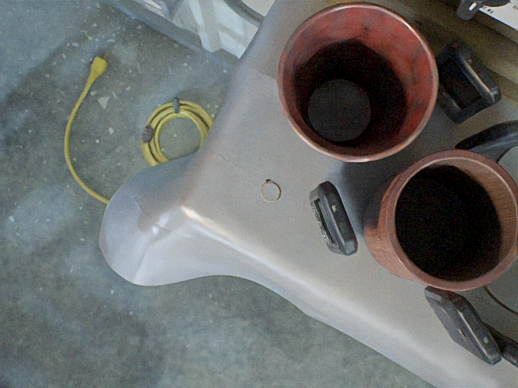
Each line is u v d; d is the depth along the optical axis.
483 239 0.683
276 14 0.771
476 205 0.704
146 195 0.807
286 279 0.757
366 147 0.623
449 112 0.733
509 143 0.671
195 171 0.756
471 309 0.616
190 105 1.670
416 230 0.738
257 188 0.751
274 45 0.758
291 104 0.613
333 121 0.746
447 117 0.756
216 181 0.747
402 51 0.634
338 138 0.745
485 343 0.613
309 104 0.747
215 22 1.434
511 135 0.623
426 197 0.740
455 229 0.738
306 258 0.745
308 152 0.754
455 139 0.754
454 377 0.755
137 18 1.684
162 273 0.824
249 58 0.770
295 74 0.638
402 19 0.609
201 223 0.751
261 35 0.775
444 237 0.738
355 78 0.742
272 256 0.747
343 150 0.612
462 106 0.692
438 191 0.740
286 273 0.751
